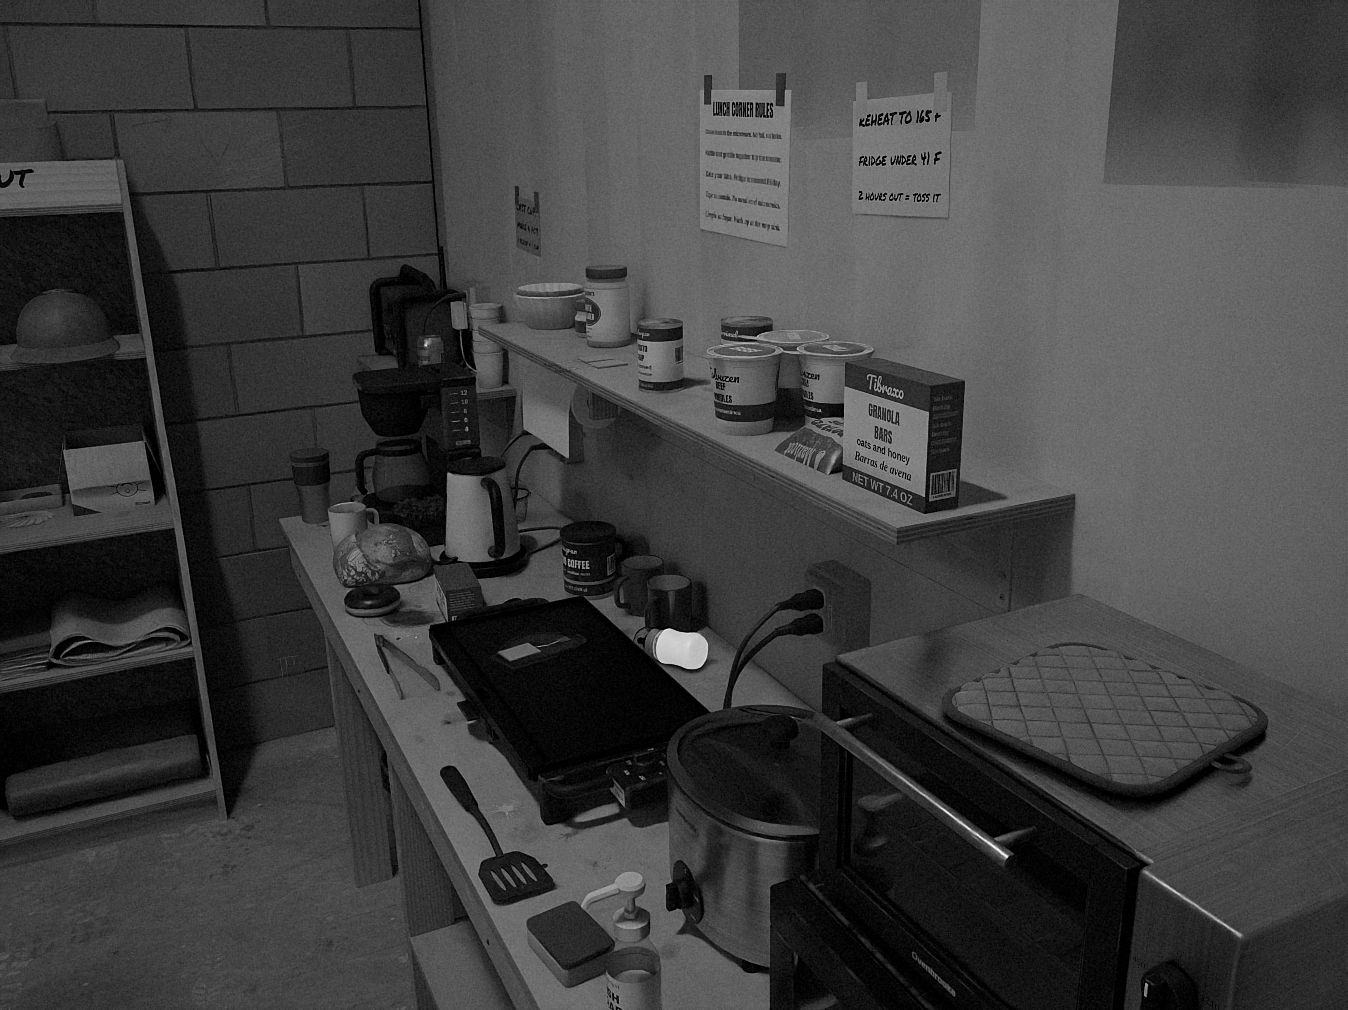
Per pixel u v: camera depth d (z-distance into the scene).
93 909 2.886
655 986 1.159
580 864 1.488
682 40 1.932
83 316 2.881
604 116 2.259
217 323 3.268
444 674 2.006
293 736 3.682
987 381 1.385
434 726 1.834
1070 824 0.784
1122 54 1.138
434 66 3.234
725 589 2.096
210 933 2.792
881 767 0.886
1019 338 1.325
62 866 3.056
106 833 3.138
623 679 1.816
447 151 3.244
